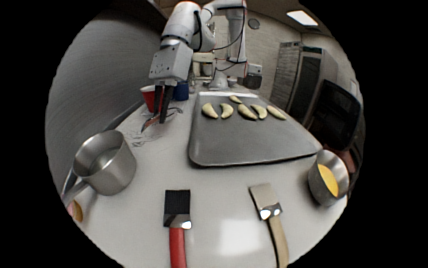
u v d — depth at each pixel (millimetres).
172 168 189
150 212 117
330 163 134
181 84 464
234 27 391
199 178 174
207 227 106
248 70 1761
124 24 216
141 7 184
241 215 118
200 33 205
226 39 1808
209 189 157
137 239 76
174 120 347
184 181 168
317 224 58
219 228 105
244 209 126
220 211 126
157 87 250
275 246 63
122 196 128
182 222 105
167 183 162
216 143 248
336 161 118
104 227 67
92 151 150
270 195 132
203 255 71
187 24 169
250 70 1755
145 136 270
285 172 174
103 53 192
